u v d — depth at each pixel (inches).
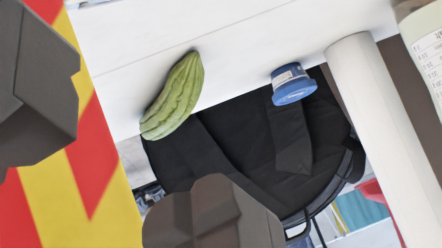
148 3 21.41
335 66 33.41
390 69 41.30
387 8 31.32
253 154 45.87
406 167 31.83
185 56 26.69
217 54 28.39
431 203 31.57
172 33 24.42
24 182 7.33
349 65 32.89
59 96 3.36
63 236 7.28
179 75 27.02
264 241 4.52
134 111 31.58
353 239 259.55
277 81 33.61
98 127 7.74
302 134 44.43
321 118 45.22
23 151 3.34
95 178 7.56
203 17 24.11
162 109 28.86
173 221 4.63
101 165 7.62
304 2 26.50
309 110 45.50
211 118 47.09
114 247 7.40
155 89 29.68
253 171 45.64
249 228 4.42
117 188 7.60
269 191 45.17
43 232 7.24
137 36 23.50
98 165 7.61
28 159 3.38
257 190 45.33
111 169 7.64
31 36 3.38
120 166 7.73
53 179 7.42
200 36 25.88
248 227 4.42
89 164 7.58
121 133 34.28
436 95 29.08
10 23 3.29
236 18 25.38
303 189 44.74
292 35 29.77
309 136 44.40
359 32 33.17
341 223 238.28
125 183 7.68
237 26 26.20
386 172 32.19
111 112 30.42
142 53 25.14
